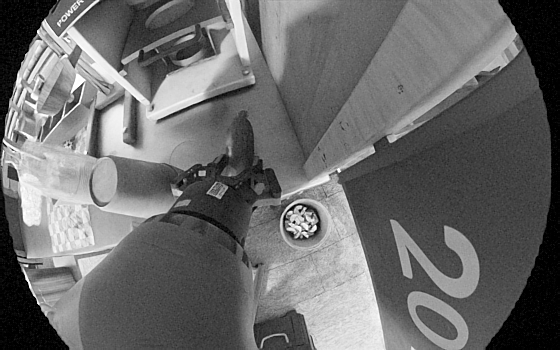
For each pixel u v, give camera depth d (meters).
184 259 0.072
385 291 0.134
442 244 0.064
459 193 0.052
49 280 0.247
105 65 0.175
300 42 0.159
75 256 0.469
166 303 0.050
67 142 0.299
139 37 0.205
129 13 0.220
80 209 0.287
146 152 0.319
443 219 0.063
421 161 0.072
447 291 0.057
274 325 0.816
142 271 0.057
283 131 0.329
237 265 0.094
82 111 0.315
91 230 0.278
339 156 0.151
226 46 0.340
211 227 0.102
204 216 0.120
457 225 0.054
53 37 0.091
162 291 0.054
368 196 0.136
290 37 0.178
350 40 0.090
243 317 0.072
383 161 0.105
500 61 0.795
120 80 0.218
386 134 0.103
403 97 0.062
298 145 0.323
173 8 0.295
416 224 0.084
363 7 0.066
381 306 0.146
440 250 0.065
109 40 0.171
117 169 0.133
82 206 0.289
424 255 0.079
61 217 0.278
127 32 0.223
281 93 0.325
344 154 0.141
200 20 0.206
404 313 0.101
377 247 0.139
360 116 0.101
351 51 0.094
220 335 0.052
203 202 0.129
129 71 0.237
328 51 0.120
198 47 0.329
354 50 0.091
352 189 0.163
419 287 0.084
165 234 0.081
